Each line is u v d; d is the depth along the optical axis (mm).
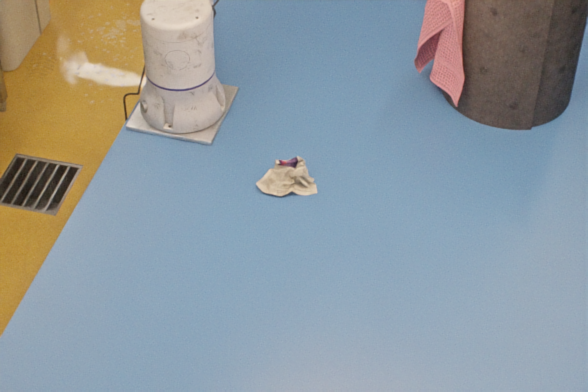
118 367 2189
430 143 2646
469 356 2209
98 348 2222
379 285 2339
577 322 2267
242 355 2211
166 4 2528
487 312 2287
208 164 2595
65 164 3916
